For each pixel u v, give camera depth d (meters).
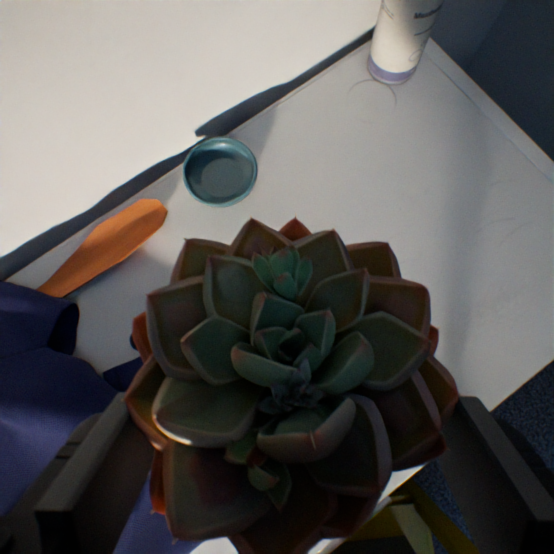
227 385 0.099
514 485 0.072
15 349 0.345
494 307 0.361
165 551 0.306
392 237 0.378
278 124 0.407
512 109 0.706
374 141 0.400
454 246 0.374
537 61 0.613
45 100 0.268
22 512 0.071
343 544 0.831
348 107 0.410
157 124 0.354
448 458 0.099
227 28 0.313
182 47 0.302
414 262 0.372
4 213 0.329
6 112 0.258
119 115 0.318
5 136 0.271
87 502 0.072
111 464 0.082
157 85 0.317
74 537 0.069
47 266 0.380
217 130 0.417
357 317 0.103
